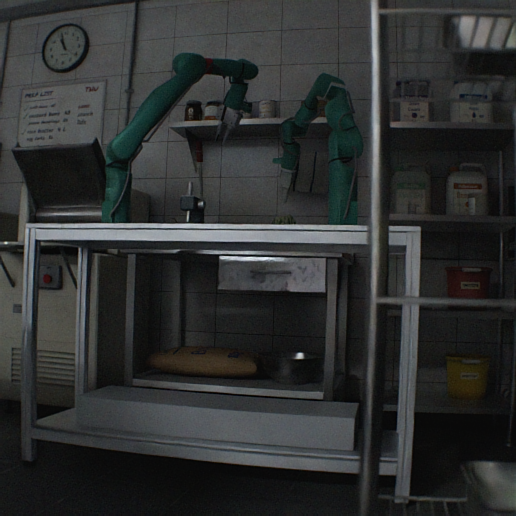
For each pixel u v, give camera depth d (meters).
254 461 1.803
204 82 3.280
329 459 1.762
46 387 2.690
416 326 1.722
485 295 2.638
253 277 2.482
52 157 2.753
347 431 1.824
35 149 2.733
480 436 2.626
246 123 2.966
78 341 2.353
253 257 2.486
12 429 2.467
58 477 1.885
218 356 2.703
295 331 3.111
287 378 2.582
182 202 2.851
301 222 3.131
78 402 2.014
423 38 3.035
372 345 0.846
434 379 2.951
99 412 1.996
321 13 3.158
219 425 1.908
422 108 2.761
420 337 2.976
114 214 2.111
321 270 2.425
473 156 2.957
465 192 2.759
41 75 3.512
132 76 3.376
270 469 2.119
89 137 3.405
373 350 0.845
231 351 2.788
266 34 3.218
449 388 2.736
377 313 0.847
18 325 2.732
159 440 1.888
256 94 3.214
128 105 3.344
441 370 2.945
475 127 2.534
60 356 2.682
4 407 2.896
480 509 0.877
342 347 2.984
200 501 1.754
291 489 1.898
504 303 0.809
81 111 3.426
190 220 2.869
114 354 2.814
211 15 3.292
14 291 2.746
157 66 3.346
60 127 3.451
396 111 2.789
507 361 2.876
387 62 1.074
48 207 3.004
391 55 3.067
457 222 2.567
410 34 3.050
